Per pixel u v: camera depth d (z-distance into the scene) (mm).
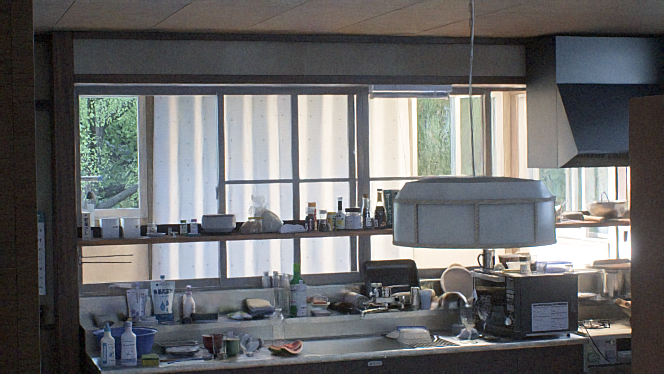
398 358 6030
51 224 6358
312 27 6166
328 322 6507
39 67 6327
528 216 3562
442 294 6823
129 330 5680
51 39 6172
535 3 5332
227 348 5896
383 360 6005
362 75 6649
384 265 6939
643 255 1849
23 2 1095
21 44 1095
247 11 5452
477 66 6863
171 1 5066
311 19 5808
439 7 5420
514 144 8732
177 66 6333
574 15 5820
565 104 6546
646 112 1833
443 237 3549
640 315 1861
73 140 6170
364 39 6631
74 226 6177
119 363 5755
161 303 6431
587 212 7334
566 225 7043
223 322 6325
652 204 1823
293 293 6620
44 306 6276
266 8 5354
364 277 6846
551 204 3661
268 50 6484
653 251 1823
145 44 6280
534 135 6865
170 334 6243
